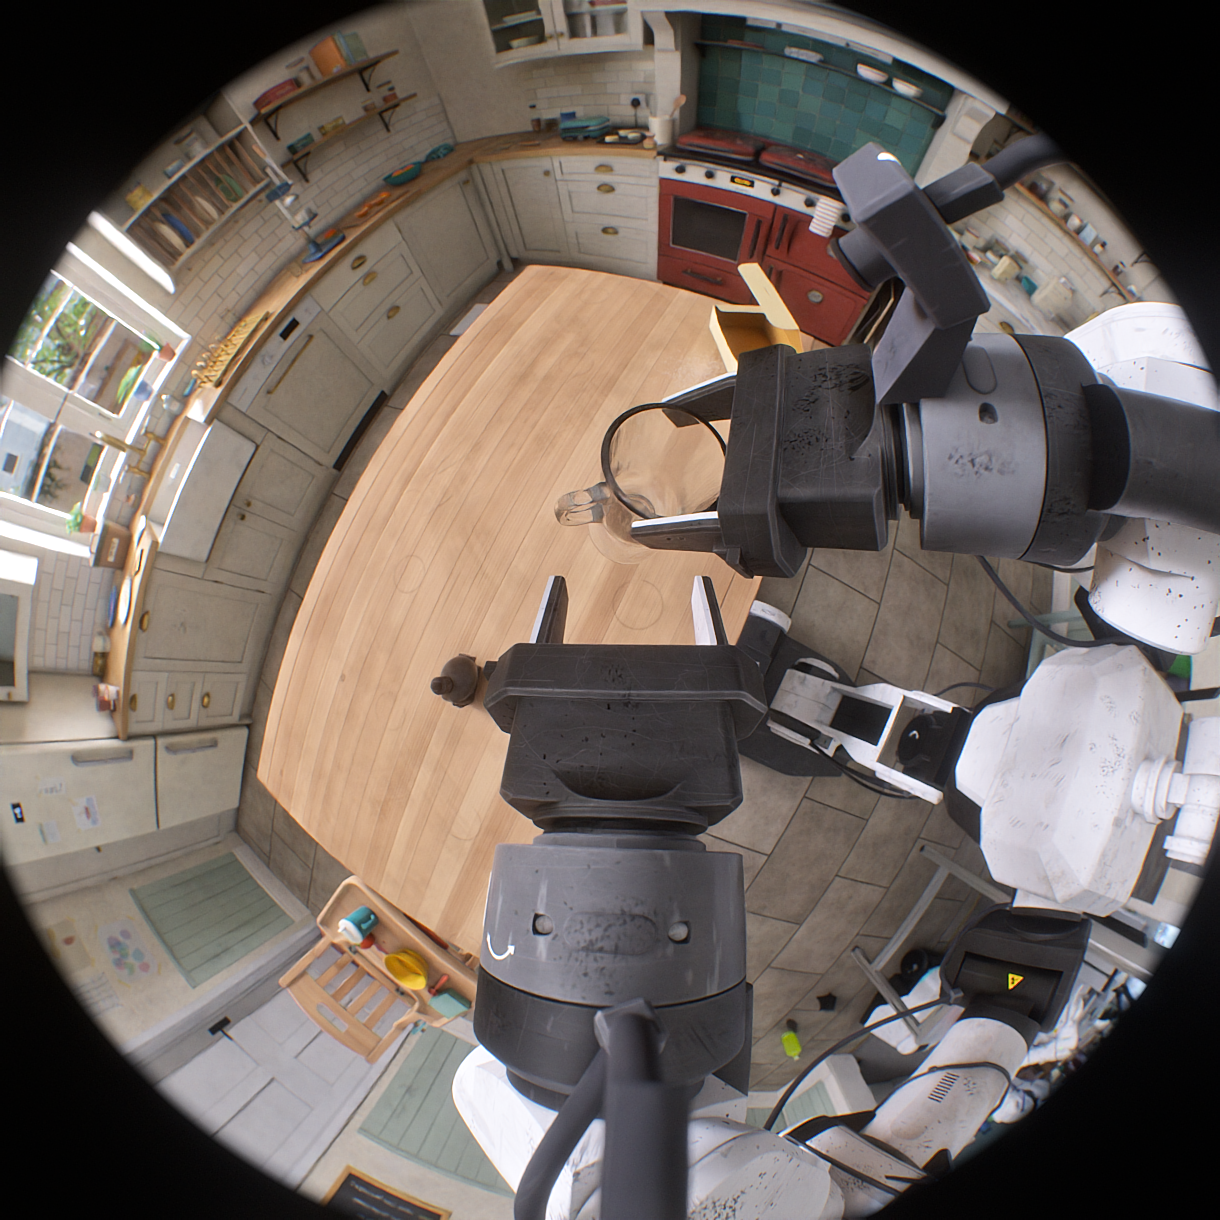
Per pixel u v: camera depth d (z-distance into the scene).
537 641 0.162
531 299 0.610
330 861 1.394
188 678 1.037
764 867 1.249
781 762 1.147
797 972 1.136
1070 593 1.067
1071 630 1.019
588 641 0.510
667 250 1.289
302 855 1.409
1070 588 1.071
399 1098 0.530
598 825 0.101
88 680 0.603
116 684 0.657
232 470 0.958
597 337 0.578
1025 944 0.093
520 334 0.595
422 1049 0.889
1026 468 0.054
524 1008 0.054
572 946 0.063
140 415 0.631
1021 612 0.209
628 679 0.133
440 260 1.317
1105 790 0.091
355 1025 0.497
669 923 0.068
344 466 1.656
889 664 1.306
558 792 0.107
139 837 0.661
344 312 1.074
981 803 0.245
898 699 0.525
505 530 0.541
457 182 0.976
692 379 0.550
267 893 1.250
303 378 1.096
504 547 0.538
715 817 0.119
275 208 0.561
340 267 0.883
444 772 0.504
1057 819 0.125
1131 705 0.091
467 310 1.740
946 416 0.067
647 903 0.070
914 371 0.063
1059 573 1.174
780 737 1.158
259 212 0.510
